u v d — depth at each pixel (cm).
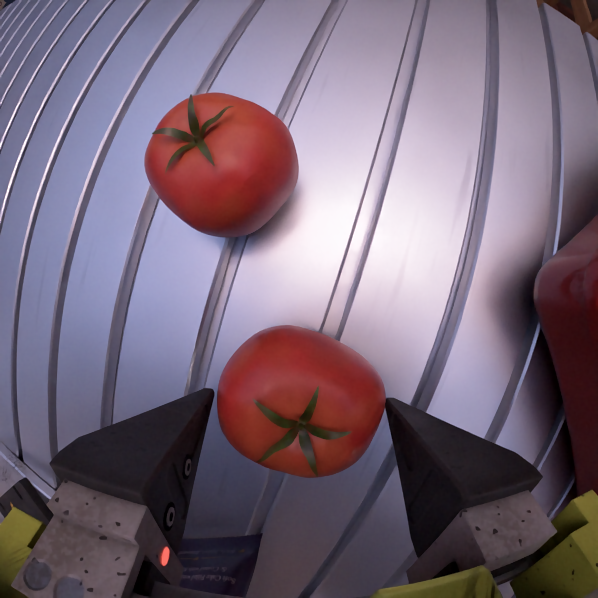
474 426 12.8
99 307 13.9
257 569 14.0
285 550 13.8
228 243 13.4
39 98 14.0
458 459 5.8
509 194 12.2
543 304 10.3
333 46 12.4
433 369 13.7
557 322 9.5
